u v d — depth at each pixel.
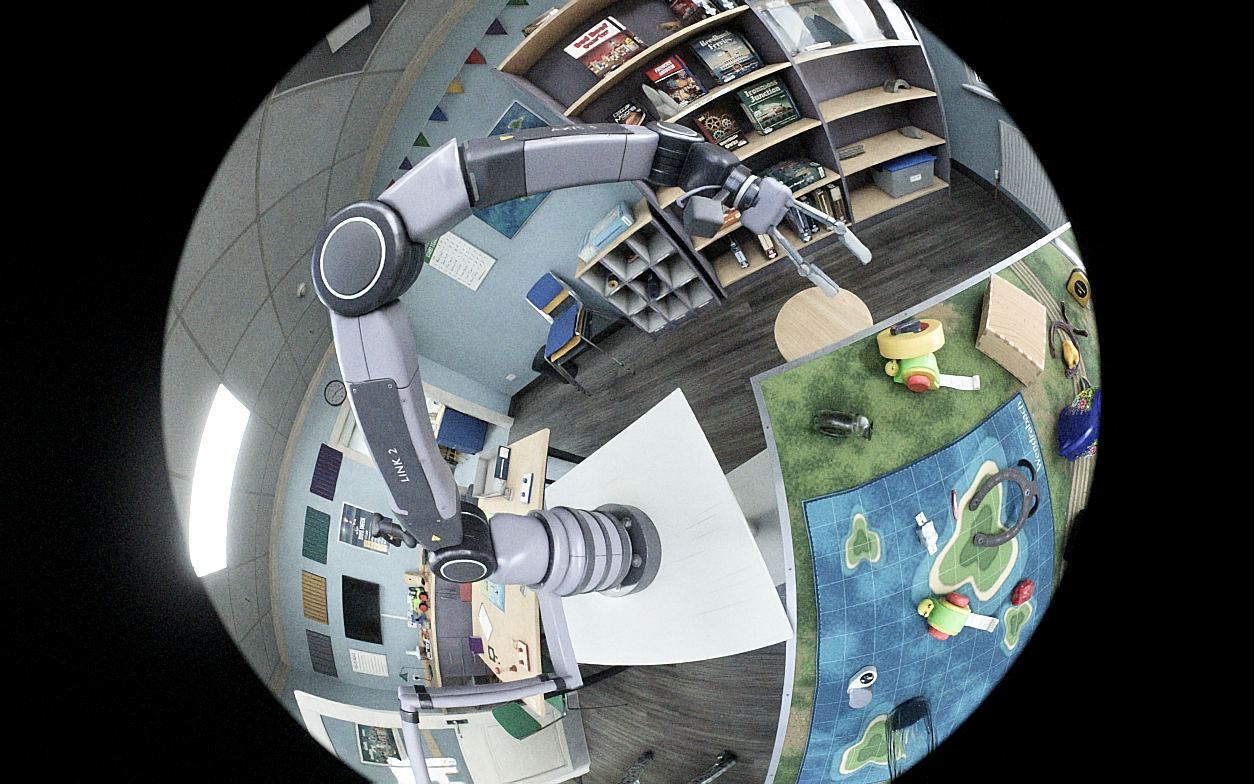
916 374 0.235
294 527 0.849
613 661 0.378
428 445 0.199
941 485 0.183
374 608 1.158
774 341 1.407
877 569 0.208
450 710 0.827
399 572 1.626
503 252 1.735
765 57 0.453
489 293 2.070
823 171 0.881
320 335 1.361
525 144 0.119
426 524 0.202
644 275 1.917
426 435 0.198
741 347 1.555
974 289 0.174
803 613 0.252
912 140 0.441
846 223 1.107
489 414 3.287
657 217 1.372
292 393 1.058
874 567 0.213
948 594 0.093
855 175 0.996
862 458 0.297
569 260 1.867
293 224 0.406
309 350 1.222
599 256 1.446
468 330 2.449
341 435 1.672
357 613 0.972
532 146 0.122
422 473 0.187
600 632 0.435
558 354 2.062
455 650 1.327
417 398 0.183
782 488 0.372
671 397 0.586
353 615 0.922
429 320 2.248
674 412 0.564
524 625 0.818
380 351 0.133
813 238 1.271
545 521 0.363
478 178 0.120
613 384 2.280
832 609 0.224
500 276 1.929
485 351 2.769
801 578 0.285
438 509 0.205
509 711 0.666
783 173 1.034
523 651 0.732
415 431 0.174
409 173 0.092
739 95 0.671
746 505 1.162
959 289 0.202
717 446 1.422
